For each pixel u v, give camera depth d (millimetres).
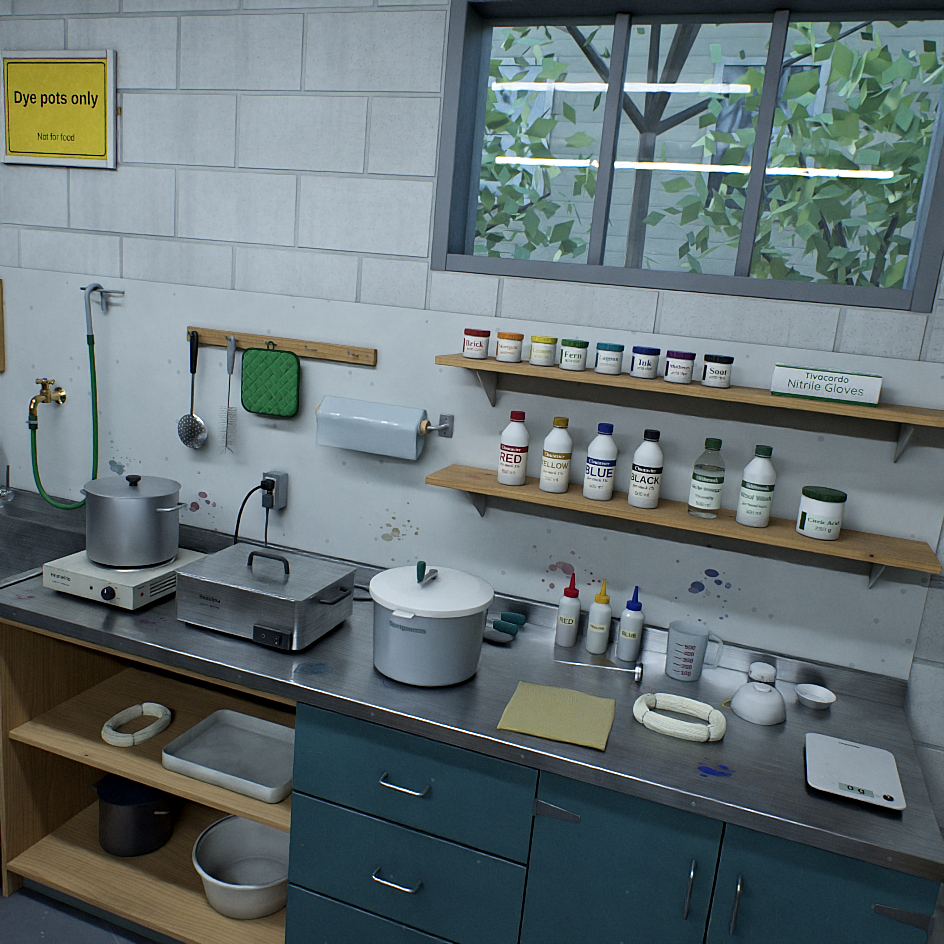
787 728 1797
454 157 2110
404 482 2309
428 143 2125
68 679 2394
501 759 1675
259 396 2363
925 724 1949
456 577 1915
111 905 2172
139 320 2527
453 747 1706
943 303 1793
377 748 1771
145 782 2078
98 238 2534
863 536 1877
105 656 2521
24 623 2102
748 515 1862
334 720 1798
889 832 1461
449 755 1712
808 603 1989
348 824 1832
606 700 1832
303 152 2250
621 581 2141
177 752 2188
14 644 2193
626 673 1991
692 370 1863
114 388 2605
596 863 1637
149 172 2431
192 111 2347
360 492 2363
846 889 1475
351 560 2417
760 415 1955
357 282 2263
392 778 1771
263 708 2456
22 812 2310
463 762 1703
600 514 1934
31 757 2309
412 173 2153
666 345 2002
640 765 1600
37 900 2307
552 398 2122
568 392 2105
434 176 2135
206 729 2299
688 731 1703
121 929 2235
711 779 1575
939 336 1805
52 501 2647
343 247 2257
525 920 1716
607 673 1982
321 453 2385
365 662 1923
